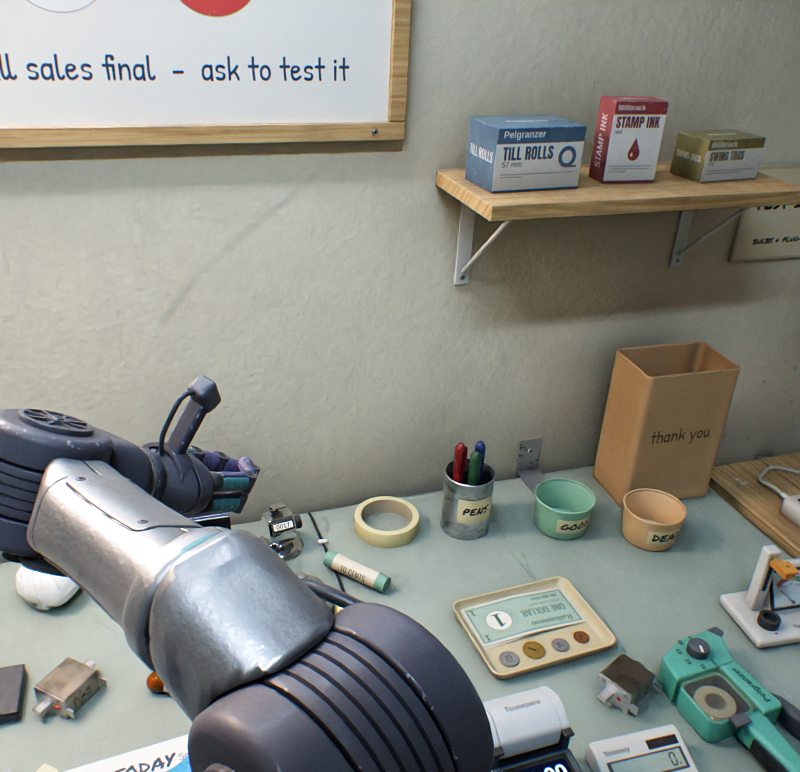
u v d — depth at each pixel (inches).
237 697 10.65
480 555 45.69
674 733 34.28
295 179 39.56
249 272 40.98
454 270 44.83
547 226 45.49
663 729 34.42
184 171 37.67
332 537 46.46
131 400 42.09
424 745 10.45
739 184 42.15
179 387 42.64
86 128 34.89
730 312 53.09
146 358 41.30
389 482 50.27
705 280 51.12
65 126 34.69
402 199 41.88
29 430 15.29
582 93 42.45
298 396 45.27
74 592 40.55
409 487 50.98
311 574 43.63
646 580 44.50
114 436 17.76
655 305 50.72
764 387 57.49
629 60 42.46
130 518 13.40
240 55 35.84
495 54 39.96
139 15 33.85
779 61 45.49
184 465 19.19
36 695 35.08
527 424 51.79
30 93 33.86
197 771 11.23
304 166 39.41
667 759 33.42
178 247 39.22
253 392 44.22
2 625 39.36
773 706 35.28
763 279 52.70
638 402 47.16
